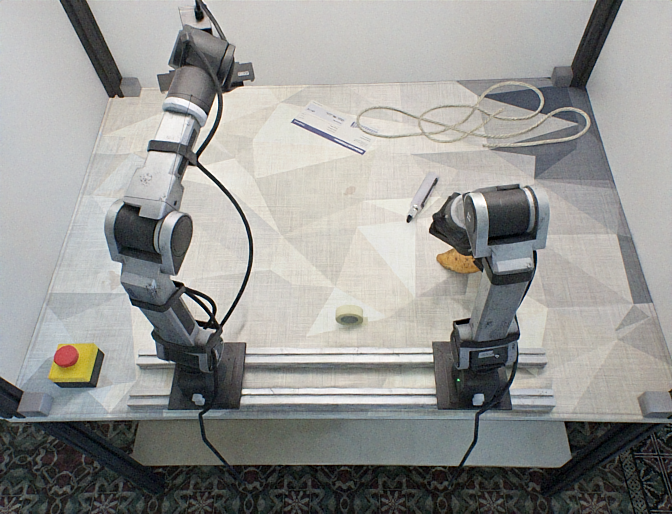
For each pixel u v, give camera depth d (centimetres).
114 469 148.4
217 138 143.3
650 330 111.8
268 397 104.9
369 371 109.4
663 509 170.8
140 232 71.9
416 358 107.2
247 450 161.4
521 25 137.1
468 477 176.7
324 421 164.8
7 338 108.4
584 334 111.8
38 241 118.6
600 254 121.2
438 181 133.3
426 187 128.8
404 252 123.3
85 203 133.8
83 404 108.3
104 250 126.6
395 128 142.8
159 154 73.6
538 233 73.0
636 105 121.1
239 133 144.0
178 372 98.3
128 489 178.9
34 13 119.5
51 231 123.4
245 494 176.6
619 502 172.0
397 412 105.0
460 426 162.6
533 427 161.9
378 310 116.2
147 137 144.3
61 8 130.0
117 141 144.0
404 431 162.5
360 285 119.4
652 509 170.9
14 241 110.7
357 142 140.6
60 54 128.8
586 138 138.3
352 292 118.6
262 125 145.1
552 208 127.9
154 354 109.8
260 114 147.2
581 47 140.5
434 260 122.0
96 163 140.3
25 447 187.3
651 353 109.3
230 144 142.1
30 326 115.6
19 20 114.3
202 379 96.9
